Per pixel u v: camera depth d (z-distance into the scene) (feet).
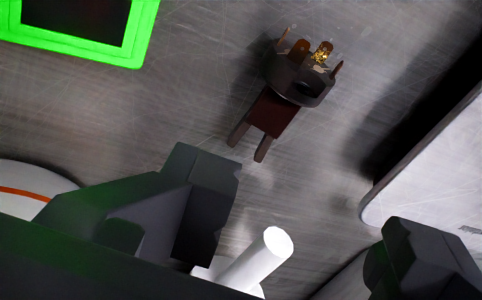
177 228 0.258
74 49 0.560
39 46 0.549
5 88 0.638
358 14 0.649
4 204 0.633
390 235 0.295
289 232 1.027
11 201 0.643
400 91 0.772
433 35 0.698
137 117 0.716
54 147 0.731
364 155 0.877
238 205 0.923
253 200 0.919
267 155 0.830
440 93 0.791
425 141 0.758
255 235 1.012
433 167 0.803
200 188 0.248
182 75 0.673
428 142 0.754
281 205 0.948
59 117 0.690
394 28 0.677
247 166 0.842
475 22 0.694
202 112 0.731
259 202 0.928
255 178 0.871
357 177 0.923
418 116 0.824
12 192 0.658
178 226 0.258
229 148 0.800
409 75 0.749
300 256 1.113
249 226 0.983
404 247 0.271
